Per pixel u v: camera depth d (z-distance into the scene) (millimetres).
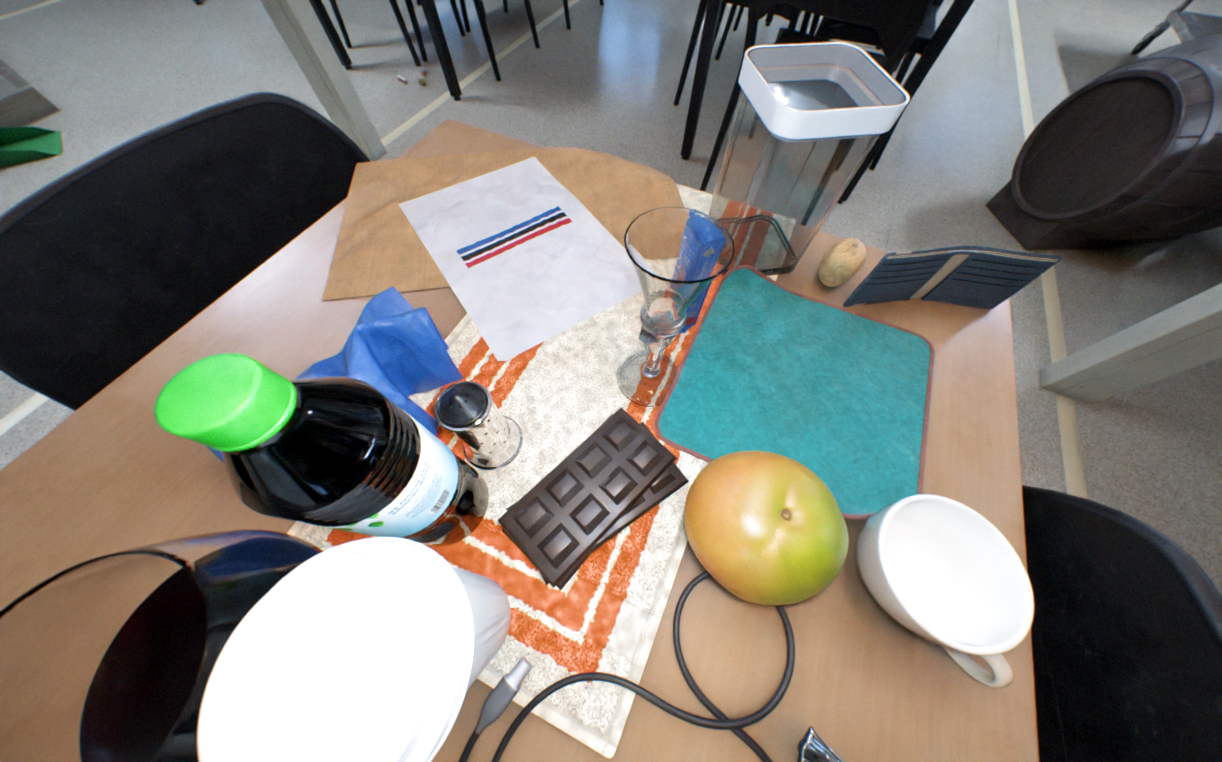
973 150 1870
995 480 319
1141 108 1179
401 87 2005
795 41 1361
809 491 217
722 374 354
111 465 305
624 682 240
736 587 222
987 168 1801
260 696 126
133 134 1743
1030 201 1485
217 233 491
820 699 246
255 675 129
